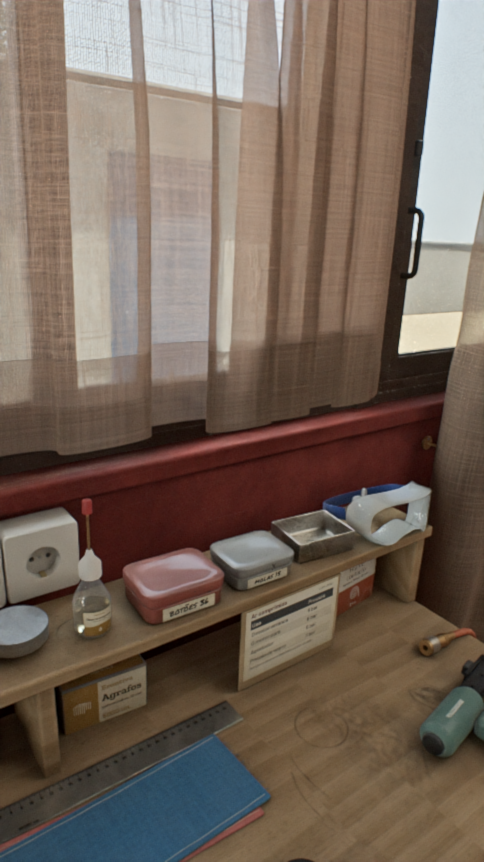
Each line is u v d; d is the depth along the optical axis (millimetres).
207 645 816
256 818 572
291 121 666
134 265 606
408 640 841
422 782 618
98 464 737
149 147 587
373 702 726
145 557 802
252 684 741
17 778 604
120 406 640
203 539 854
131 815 566
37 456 712
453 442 1028
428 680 765
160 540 809
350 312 806
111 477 722
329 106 691
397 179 808
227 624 933
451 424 1030
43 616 605
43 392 617
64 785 596
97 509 737
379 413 996
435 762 643
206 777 610
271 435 867
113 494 745
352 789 608
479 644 837
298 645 773
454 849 549
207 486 830
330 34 663
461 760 647
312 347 781
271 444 863
